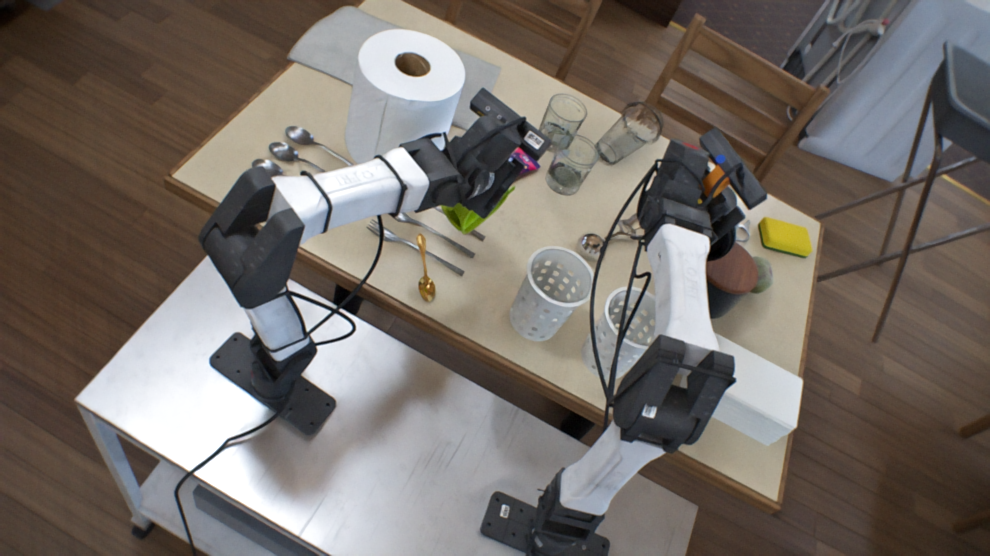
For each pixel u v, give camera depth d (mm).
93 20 2373
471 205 1052
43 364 1694
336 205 766
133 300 1857
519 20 2025
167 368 1055
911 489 2236
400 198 831
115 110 2185
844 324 2572
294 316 909
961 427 2456
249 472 1006
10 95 2103
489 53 1629
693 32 1819
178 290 1130
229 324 1124
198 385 1055
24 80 2150
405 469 1075
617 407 814
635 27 3283
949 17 2508
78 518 1530
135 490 1335
